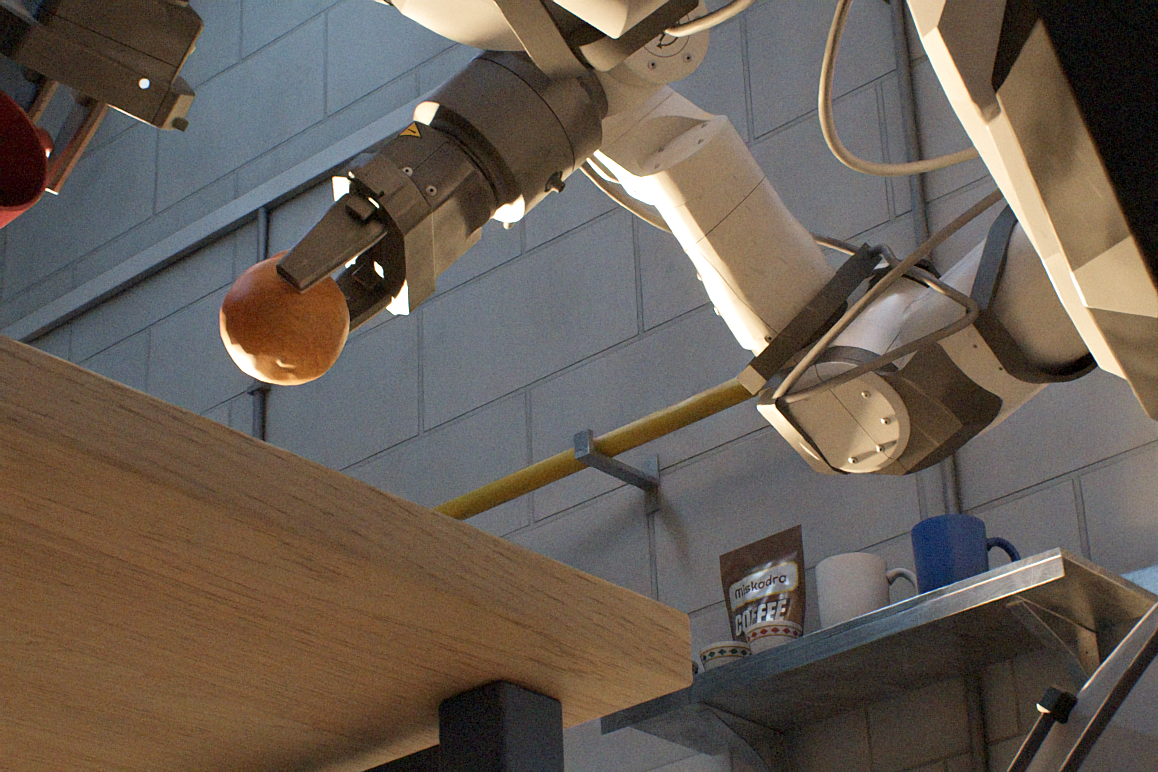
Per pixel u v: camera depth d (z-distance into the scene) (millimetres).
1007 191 1263
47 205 4705
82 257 4572
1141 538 2931
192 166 4435
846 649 2868
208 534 1025
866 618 2863
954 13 1175
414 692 1178
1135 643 1056
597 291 3661
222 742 1225
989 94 1189
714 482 3394
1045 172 1159
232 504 1007
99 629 1103
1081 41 1139
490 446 3705
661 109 1643
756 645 3000
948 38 1179
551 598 1129
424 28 4126
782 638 2992
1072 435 3040
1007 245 1541
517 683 1173
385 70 4159
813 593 3223
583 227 3724
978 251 1578
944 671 2991
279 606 1089
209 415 4174
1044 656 2965
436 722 1212
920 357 1577
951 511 3101
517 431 3677
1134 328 1145
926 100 3363
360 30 4239
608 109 1576
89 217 4599
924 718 3049
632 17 1211
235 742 1226
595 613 1147
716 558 3349
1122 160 1120
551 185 1545
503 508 3645
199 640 1117
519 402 3694
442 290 3888
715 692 2974
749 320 1624
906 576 2969
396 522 1072
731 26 3653
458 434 3759
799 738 3163
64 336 4529
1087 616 2864
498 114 1518
